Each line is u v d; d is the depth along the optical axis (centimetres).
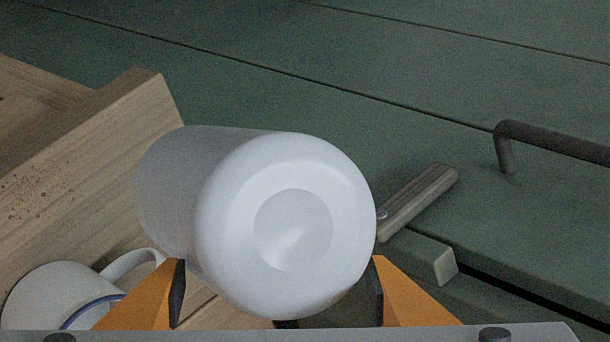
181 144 33.2
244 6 104.0
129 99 65.6
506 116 71.7
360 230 27.3
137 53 102.8
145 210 34.8
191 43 100.3
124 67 100.8
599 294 54.2
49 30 117.8
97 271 67.2
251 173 26.3
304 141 26.9
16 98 75.0
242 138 27.8
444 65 80.6
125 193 67.1
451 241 62.3
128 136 66.2
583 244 58.0
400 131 74.5
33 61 110.9
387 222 63.4
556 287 56.3
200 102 88.8
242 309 26.9
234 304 26.8
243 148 26.6
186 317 73.4
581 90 71.4
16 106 73.7
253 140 26.8
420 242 62.8
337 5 96.9
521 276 58.4
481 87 76.0
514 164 65.8
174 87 93.1
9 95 80.1
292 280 26.8
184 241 28.0
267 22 98.7
